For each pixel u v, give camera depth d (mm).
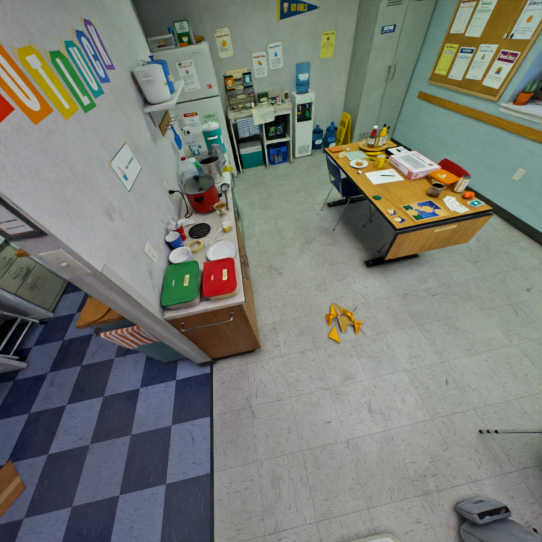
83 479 1371
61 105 699
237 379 1651
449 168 1896
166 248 1276
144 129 1318
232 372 1687
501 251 2143
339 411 1452
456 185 1655
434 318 1787
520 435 1281
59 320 2193
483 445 1271
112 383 1734
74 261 658
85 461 1429
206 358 1606
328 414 1448
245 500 1233
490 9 2141
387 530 1109
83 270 694
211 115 2947
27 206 526
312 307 1974
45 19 709
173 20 2718
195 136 3109
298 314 1945
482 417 1352
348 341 1743
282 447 1365
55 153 639
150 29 2740
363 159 2181
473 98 2463
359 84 3258
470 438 1297
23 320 2181
